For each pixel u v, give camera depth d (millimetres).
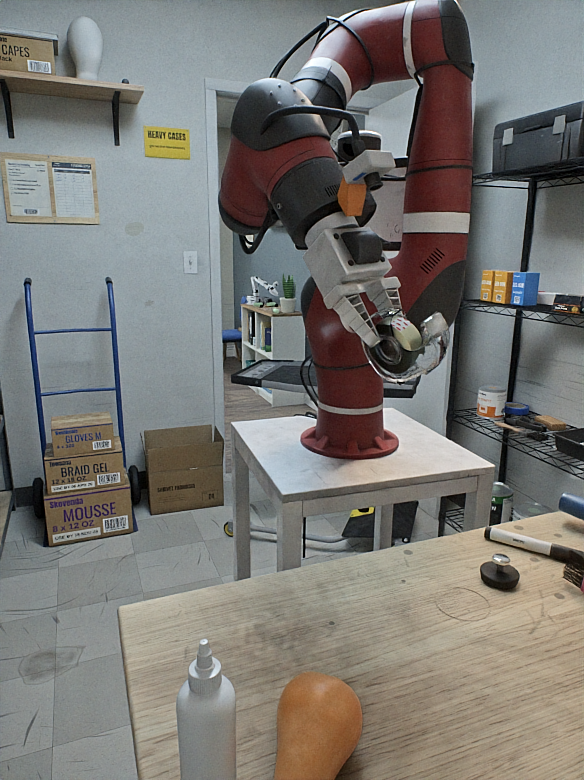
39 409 2540
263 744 454
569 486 2222
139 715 481
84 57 2318
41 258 2614
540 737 463
